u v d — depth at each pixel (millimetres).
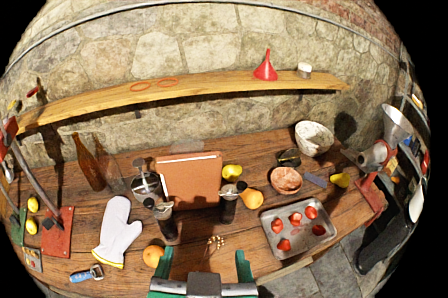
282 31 723
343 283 1013
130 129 853
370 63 911
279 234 599
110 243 533
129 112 802
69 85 638
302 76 767
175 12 591
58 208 621
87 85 667
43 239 493
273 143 970
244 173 818
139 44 637
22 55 415
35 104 615
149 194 673
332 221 620
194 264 530
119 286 448
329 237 542
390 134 501
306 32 734
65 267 448
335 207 666
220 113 926
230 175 744
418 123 882
